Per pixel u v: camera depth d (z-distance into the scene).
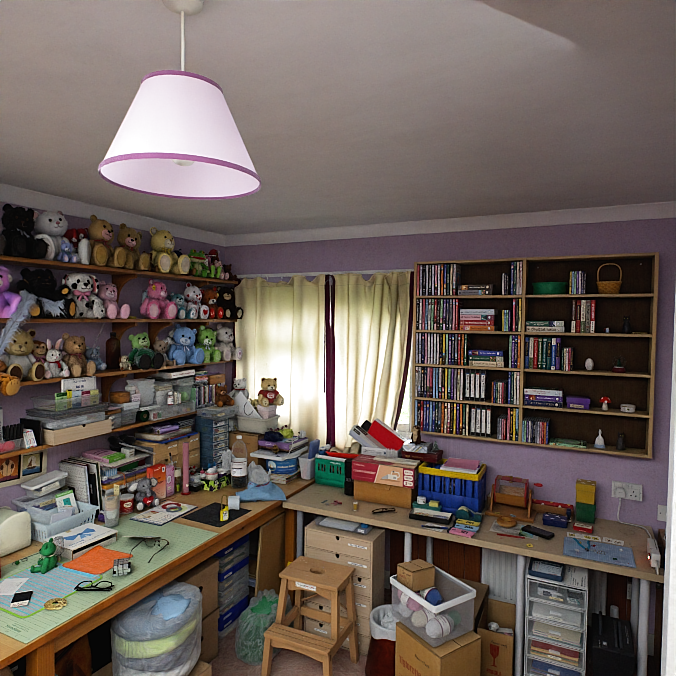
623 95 1.433
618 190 2.478
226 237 3.971
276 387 3.753
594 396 2.907
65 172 2.261
